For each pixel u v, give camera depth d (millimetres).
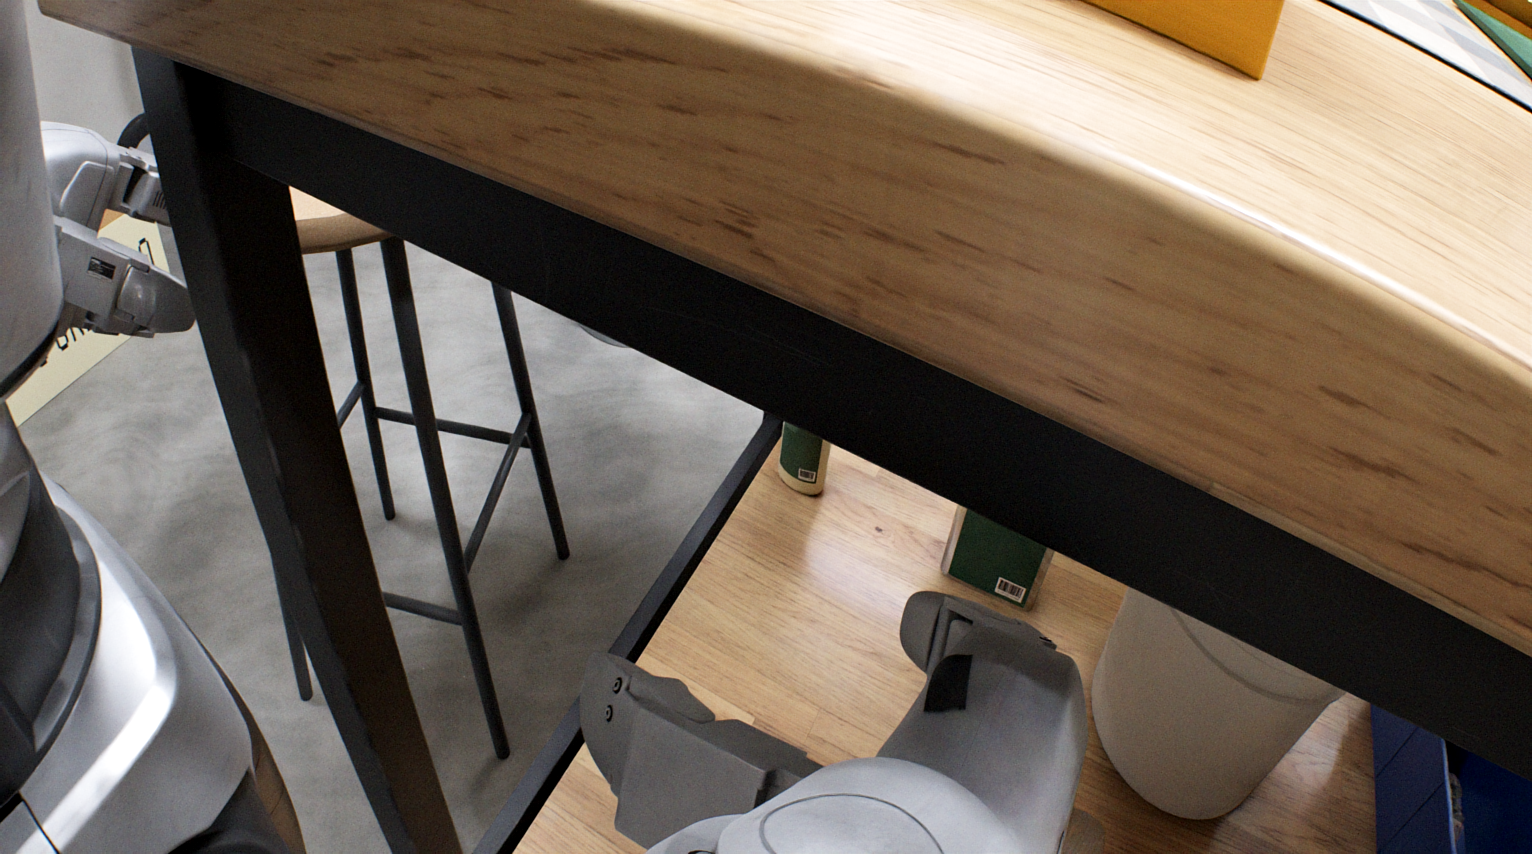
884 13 129
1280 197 103
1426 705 148
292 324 325
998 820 130
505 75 142
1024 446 170
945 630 268
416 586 1131
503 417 1379
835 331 179
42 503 154
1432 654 143
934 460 183
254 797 199
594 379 1468
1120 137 107
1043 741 155
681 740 177
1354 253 95
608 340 1531
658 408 1434
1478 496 95
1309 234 97
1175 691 696
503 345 1505
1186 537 161
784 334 186
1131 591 774
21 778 136
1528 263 108
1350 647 152
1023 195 110
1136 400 116
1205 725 681
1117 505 166
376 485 1246
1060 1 152
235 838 187
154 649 166
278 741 939
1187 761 713
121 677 159
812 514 995
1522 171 147
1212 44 143
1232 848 736
